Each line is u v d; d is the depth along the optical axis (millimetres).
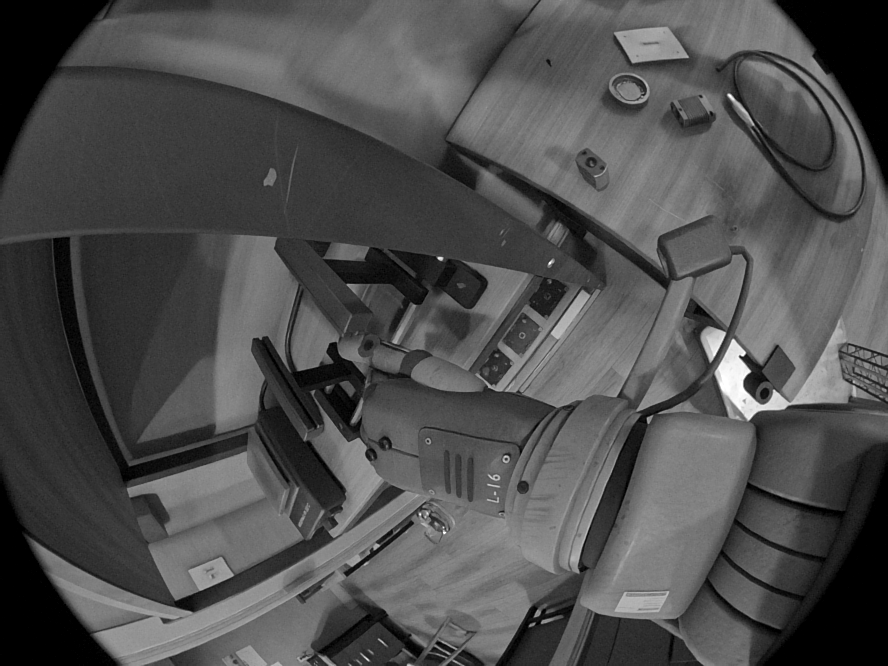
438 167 413
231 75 145
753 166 160
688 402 843
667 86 194
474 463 98
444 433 106
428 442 109
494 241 118
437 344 230
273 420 348
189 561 399
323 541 365
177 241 207
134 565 110
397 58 238
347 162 51
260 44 140
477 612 1491
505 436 96
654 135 221
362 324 144
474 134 336
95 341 166
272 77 173
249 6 103
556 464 72
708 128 182
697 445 51
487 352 234
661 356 82
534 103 287
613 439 71
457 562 1523
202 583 373
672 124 206
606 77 232
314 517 303
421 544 1670
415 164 63
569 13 226
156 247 191
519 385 783
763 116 130
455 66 291
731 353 620
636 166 241
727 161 179
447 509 1310
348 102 247
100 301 158
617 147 248
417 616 1875
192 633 243
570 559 64
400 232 76
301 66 183
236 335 338
